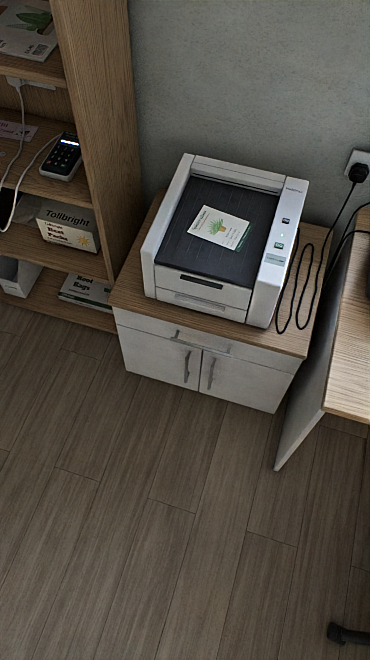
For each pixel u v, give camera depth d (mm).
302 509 1691
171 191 1286
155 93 1330
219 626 1518
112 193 1356
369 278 1239
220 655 1481
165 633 1507
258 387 1596
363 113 1198
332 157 1331
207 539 1640
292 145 1337
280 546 1632
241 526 1662
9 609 1534
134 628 1513
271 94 1229
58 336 2015
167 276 1245
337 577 1589
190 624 1520
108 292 1979
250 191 1330
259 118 1297
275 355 1377
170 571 1592
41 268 2060
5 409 1857
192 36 1165
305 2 1029
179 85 1287
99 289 1985
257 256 1221
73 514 1675
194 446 1795
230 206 1302
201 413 1858
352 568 1602
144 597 1554
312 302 1368
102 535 1643
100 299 1962
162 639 1499
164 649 1487
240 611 1538
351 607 1547
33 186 1328
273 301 1199
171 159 1514
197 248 1231
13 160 1360
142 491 1715
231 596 1558
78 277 2014
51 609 1535
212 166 1336
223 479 1738
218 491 1718
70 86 992
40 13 1092
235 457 1777
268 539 1643
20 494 1705
